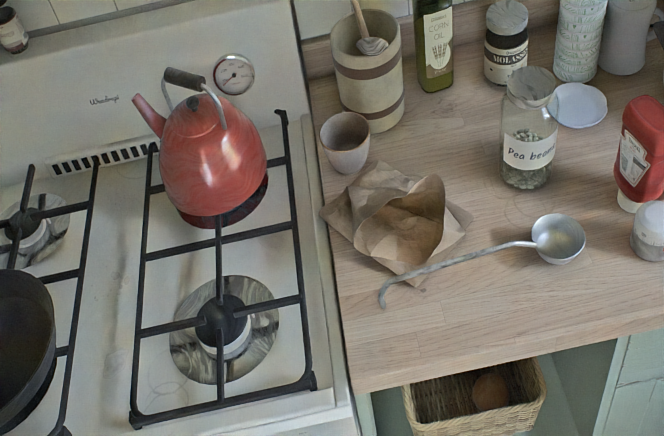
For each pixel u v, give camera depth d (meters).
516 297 1.037
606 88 1.270
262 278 1.166
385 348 1.018
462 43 1.402
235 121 1.189
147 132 1.362
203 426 1.007
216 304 1.120
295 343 1.081
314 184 1.260
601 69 1.302
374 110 1.247
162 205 1.303
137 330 1.095
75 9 1.257
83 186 1.366
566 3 1.196
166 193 1.247
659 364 1.120
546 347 1.004
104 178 1.370
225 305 1.116
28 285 1.144
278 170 1.312
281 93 1.345
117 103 1.312
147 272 1.211
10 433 1.061
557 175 1.165
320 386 1.031
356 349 1.024
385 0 1.331
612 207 1.109
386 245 1.111
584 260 1.058
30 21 1.261
